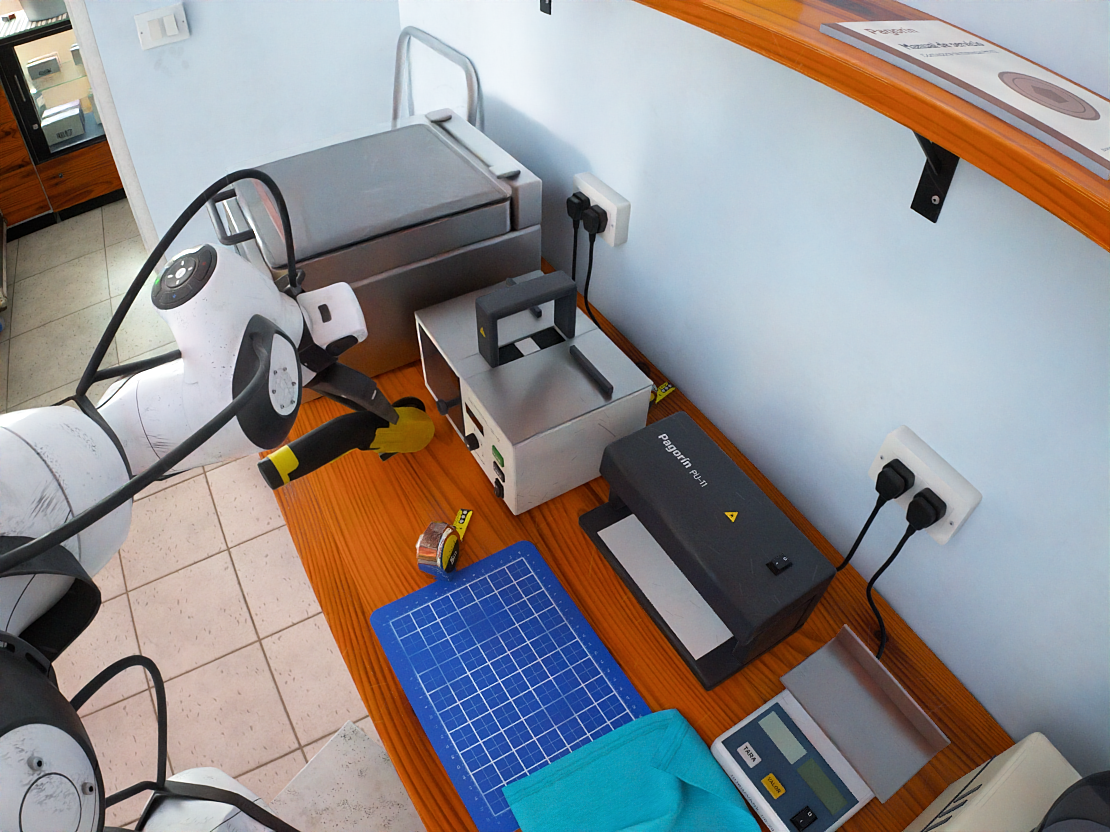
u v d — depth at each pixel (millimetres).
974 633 713
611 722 719
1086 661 580
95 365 395
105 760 1341
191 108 1368
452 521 898
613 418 870
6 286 2358
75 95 3944
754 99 722
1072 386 521
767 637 717
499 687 744
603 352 905
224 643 1576
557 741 703
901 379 696
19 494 286
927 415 681
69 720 240
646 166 941
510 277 994
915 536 753
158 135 1363
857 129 623
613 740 703
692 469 788
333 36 1441
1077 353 507
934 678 752
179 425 531
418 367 1096
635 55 862
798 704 697
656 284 1033
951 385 641
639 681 756
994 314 569
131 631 1574
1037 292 522
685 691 748
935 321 632
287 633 1608
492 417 821
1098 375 495
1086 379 506
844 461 819
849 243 691
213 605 1645
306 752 1411
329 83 1511
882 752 640
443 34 1329
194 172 1467
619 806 657
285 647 1582
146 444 539
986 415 615
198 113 1385
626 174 989
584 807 655
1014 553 633
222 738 1414
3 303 2228
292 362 585
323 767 841
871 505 803
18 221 2766
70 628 313
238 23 1305
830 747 662
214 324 527
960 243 574
